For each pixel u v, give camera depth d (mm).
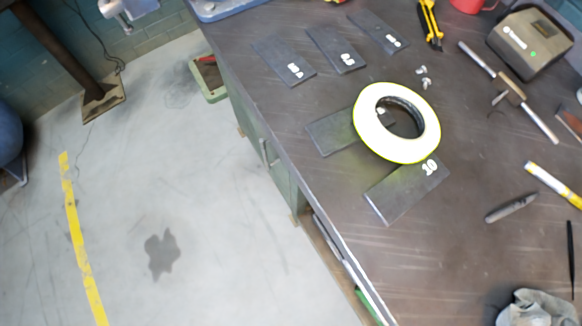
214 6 450
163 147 1370
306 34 442
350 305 962
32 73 1239
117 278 1093
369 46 430
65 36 1218
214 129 1407
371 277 287
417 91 391
